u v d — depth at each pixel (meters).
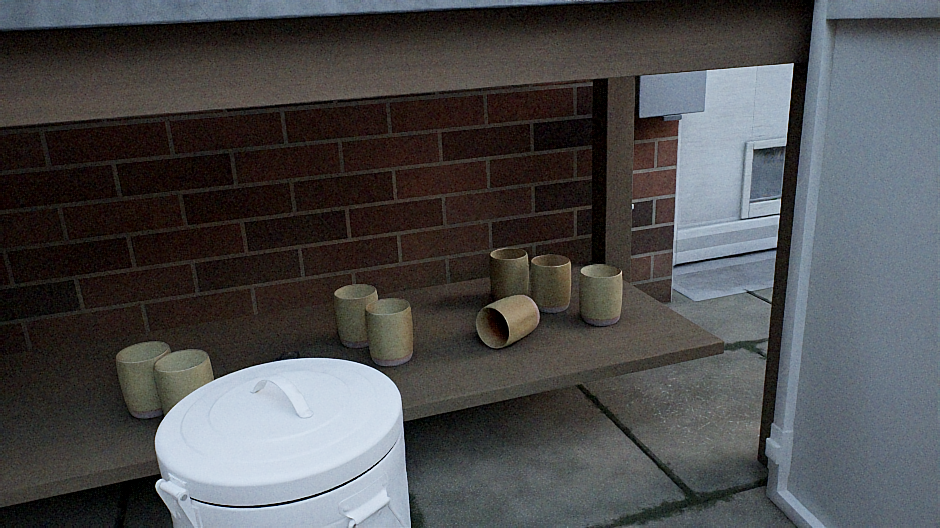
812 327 1.041
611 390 1.531
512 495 1.211
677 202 2.157
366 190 1.612
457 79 0.850
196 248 1.531
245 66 0.773
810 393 1.063
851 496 0.998
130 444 1.075
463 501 1.203
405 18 0.811
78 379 1.288
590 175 1.779
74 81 0.727
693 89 1.693
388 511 0.734
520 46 0.862
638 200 1.843
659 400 1.482
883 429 0.923
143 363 1.109
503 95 1.649
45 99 0.723
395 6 0.765
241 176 1.518
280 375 0.754
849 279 0.955
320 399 0.758
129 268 1.500
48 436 1.108
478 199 1.703
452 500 1.207
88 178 1.427
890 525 0.930
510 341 1.297
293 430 0.702
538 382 1.204
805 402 1.077
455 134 1.639
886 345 0.902
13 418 1.166
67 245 1.450
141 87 0.747
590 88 1.712
